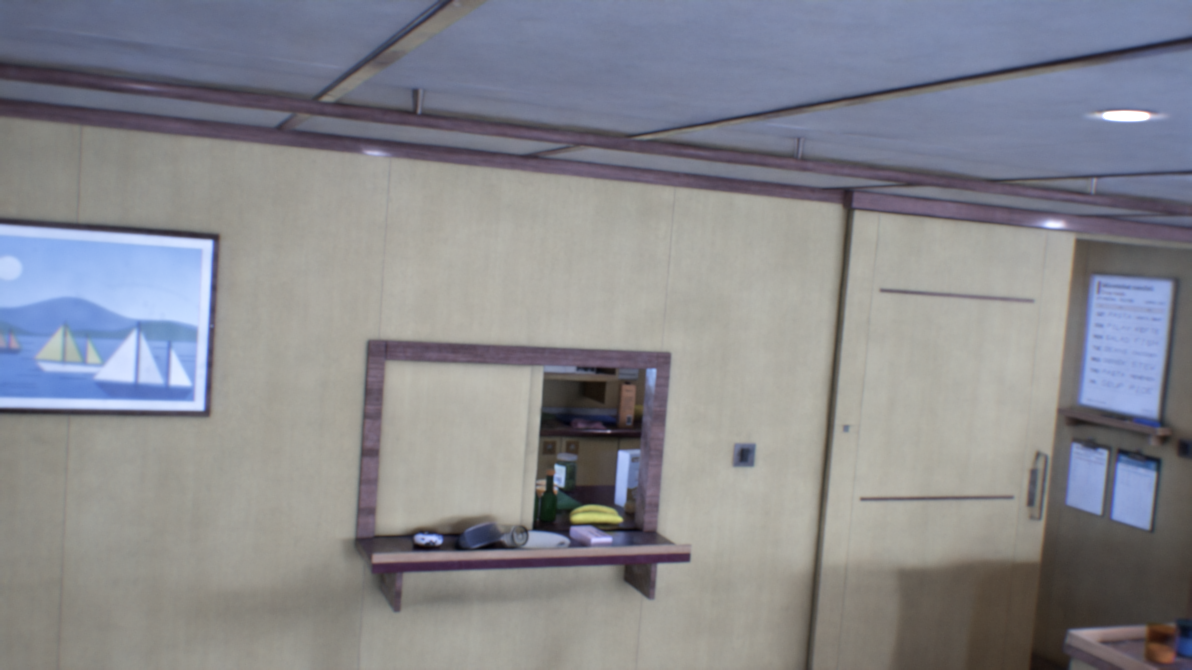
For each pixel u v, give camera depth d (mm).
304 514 3187
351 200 3153
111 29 1648
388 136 3043
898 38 1291
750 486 3722
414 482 3304
